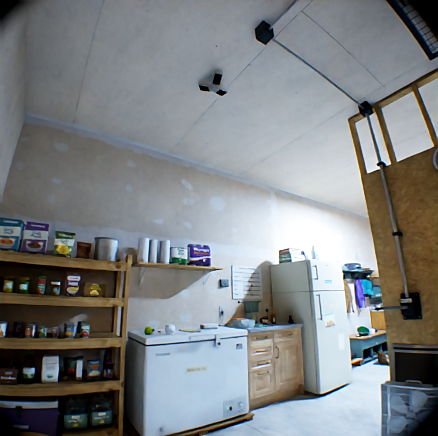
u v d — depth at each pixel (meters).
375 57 2.005
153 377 2.061
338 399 2.795
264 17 1.736
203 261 3.238
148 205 3.209
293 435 2.054
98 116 2.762
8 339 1.749
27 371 1.795
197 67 2.183
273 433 2.118
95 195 2.881
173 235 3.291
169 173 3.503
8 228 2.002
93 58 2.038
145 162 3.344
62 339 1.963
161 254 2.916
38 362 2.161
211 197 3.797
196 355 2.319
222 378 2.395
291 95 2.502
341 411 2.455
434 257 1.903
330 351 3.186
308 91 2.443
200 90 2.370
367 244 6.090
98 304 2.195
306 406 2.680
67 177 2.756
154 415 1.972
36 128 2.686
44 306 2.324
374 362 4.278
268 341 2.951
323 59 2.073
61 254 2.217
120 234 2.924
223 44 1.964
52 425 1.741
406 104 2.525
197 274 3.334
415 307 1.911
